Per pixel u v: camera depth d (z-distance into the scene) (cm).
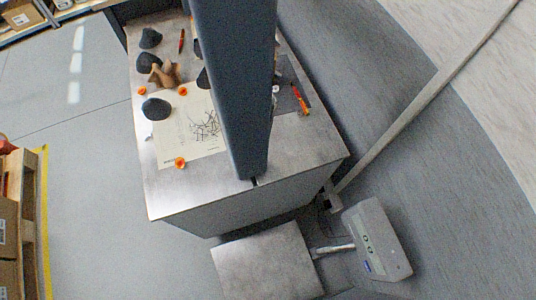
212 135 74.8
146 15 102.6
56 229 139.7
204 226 98.3
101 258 133.3
